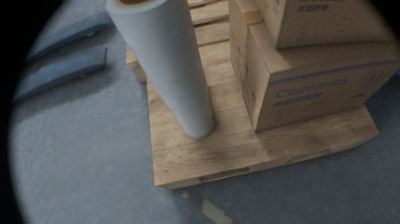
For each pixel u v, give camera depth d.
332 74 0.387
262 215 0.663
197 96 0.422
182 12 0.249
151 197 0.721
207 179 0.705
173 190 0.724
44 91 1.000
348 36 0.335
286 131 0.614
